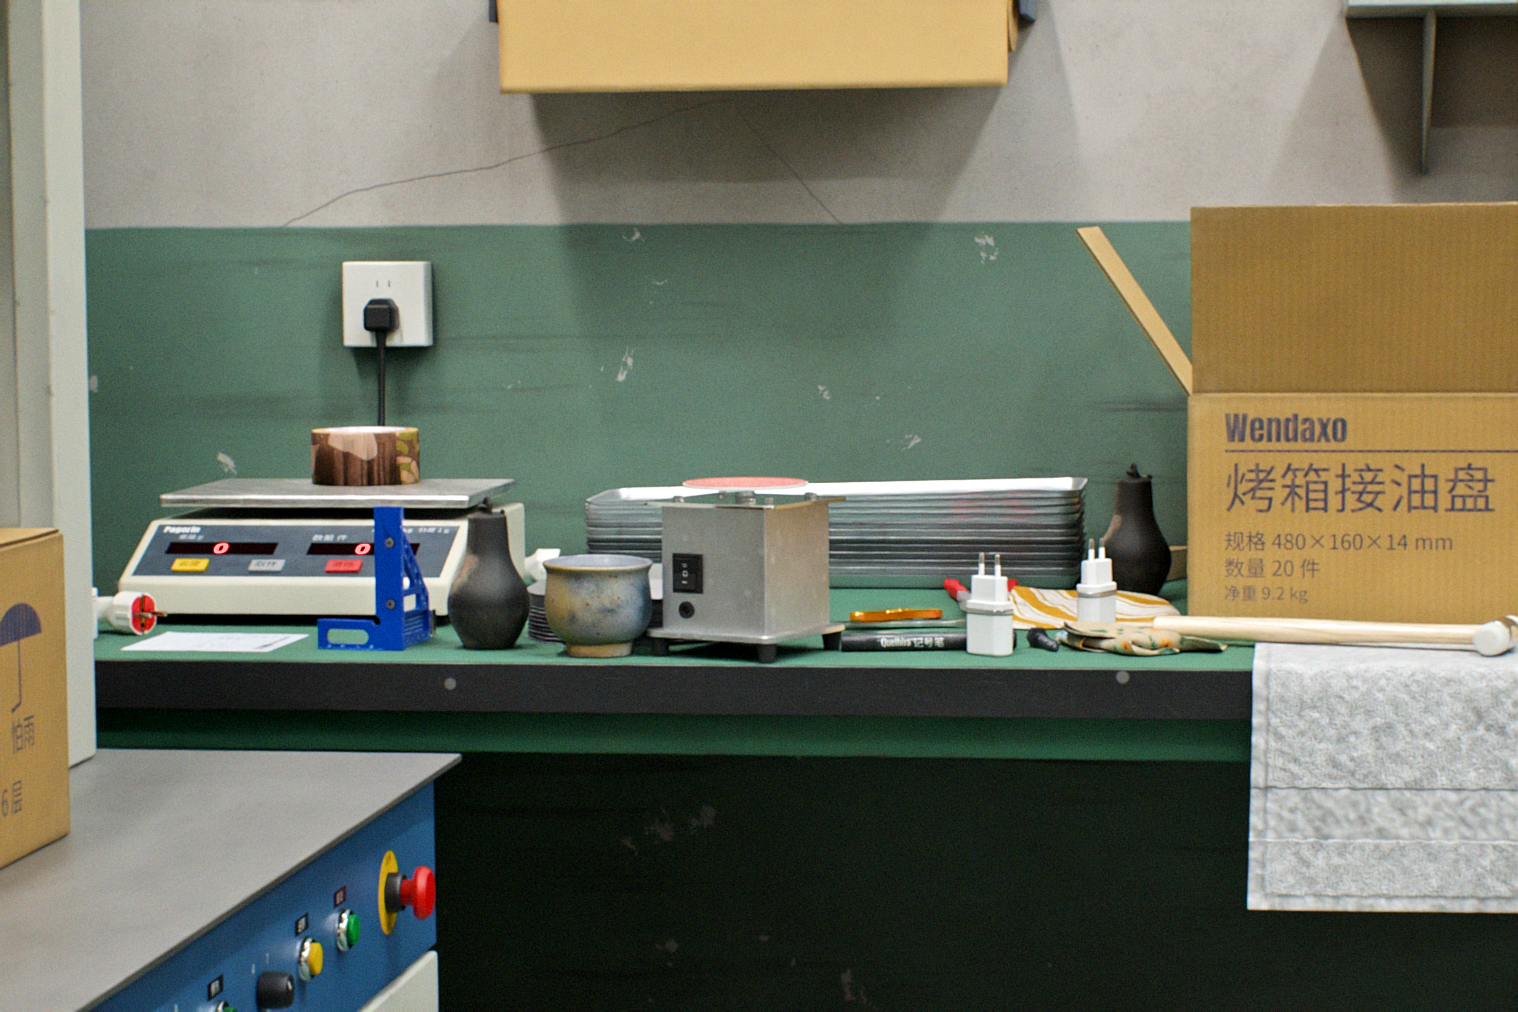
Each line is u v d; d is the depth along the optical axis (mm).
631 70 3585
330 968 2508
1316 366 3128
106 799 2608
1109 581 3132
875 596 3472
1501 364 3107
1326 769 2889
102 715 3074
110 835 2455
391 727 3041
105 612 3198
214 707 3017
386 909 2660
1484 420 3123
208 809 2560
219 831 2468
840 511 3534
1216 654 2996
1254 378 3141
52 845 2417
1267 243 3079
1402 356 3114
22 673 2364
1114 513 3415
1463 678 2872
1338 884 2895
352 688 3000
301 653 3050
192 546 3311
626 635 2999
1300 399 3142
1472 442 3126
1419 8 3488
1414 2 3430
